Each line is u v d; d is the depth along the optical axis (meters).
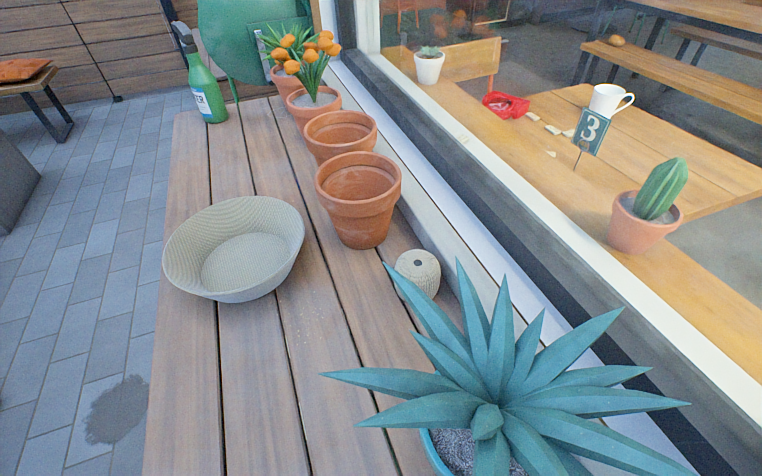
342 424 0.466
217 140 1.009
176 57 3.177
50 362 1.456
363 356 0.532
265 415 0.478
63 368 1.434
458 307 0.586
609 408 0.280
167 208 0.800
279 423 0.470
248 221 0.717
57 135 2.704
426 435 0.346
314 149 0.719
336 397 0.491
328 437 0.456
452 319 0.571
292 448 0.449
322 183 0.656
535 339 0.320
